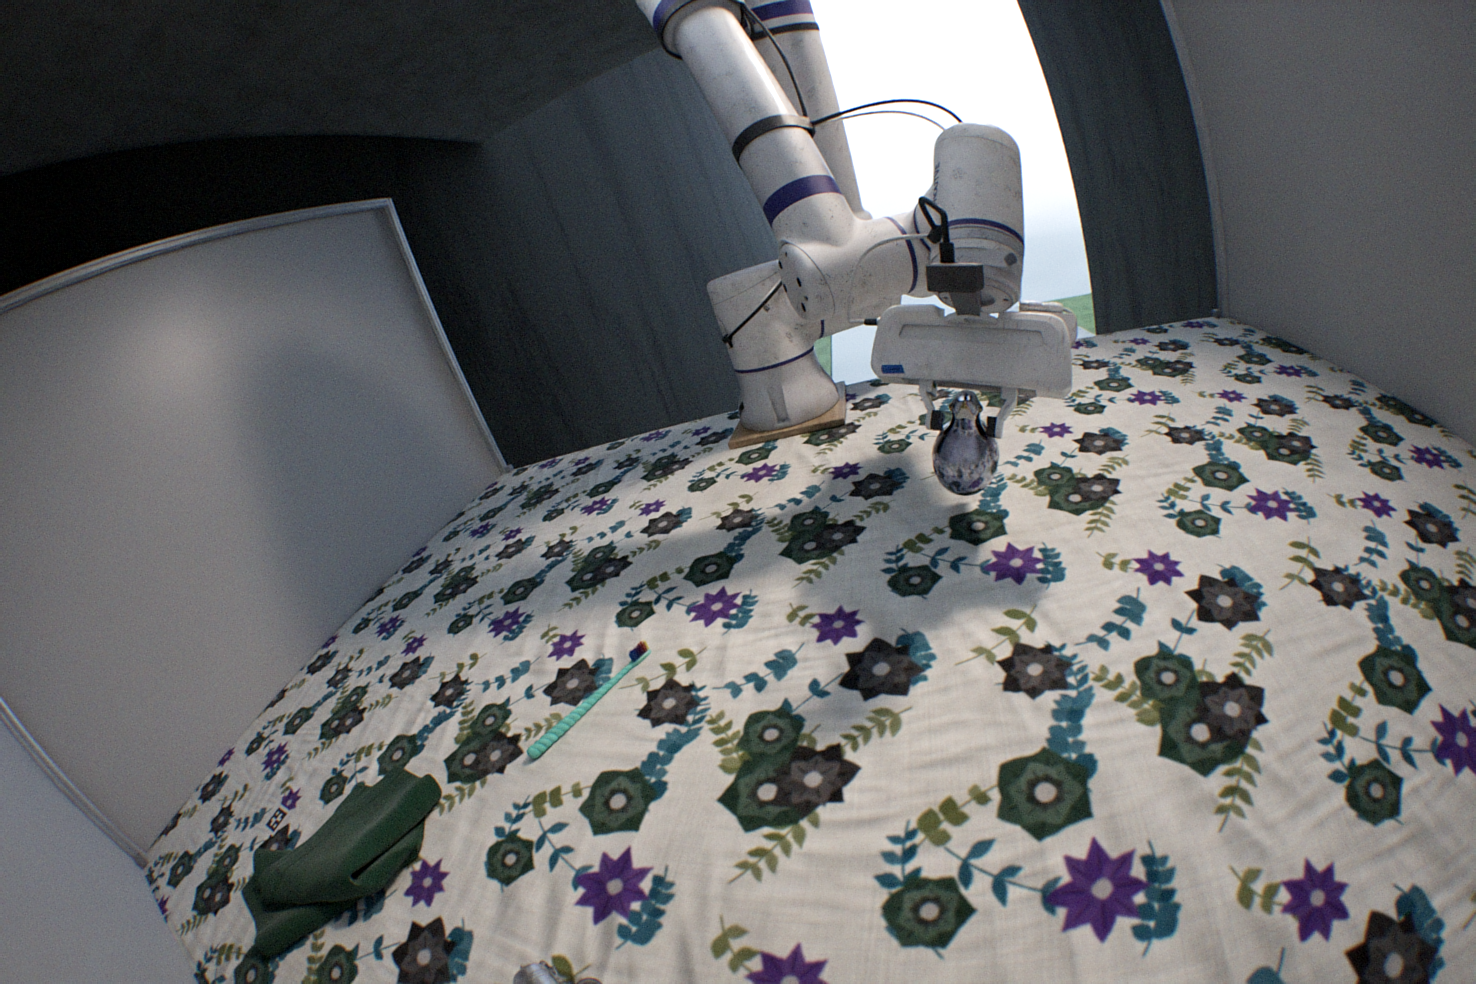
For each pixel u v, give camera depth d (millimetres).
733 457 925
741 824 320
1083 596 376
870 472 708
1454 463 183
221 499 661
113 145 635
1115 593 361
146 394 528
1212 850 160
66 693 326
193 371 617
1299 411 408
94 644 393
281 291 799
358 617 872
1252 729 200
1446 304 173
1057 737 282
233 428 696
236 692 616
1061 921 179
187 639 554
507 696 531
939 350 455
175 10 427
